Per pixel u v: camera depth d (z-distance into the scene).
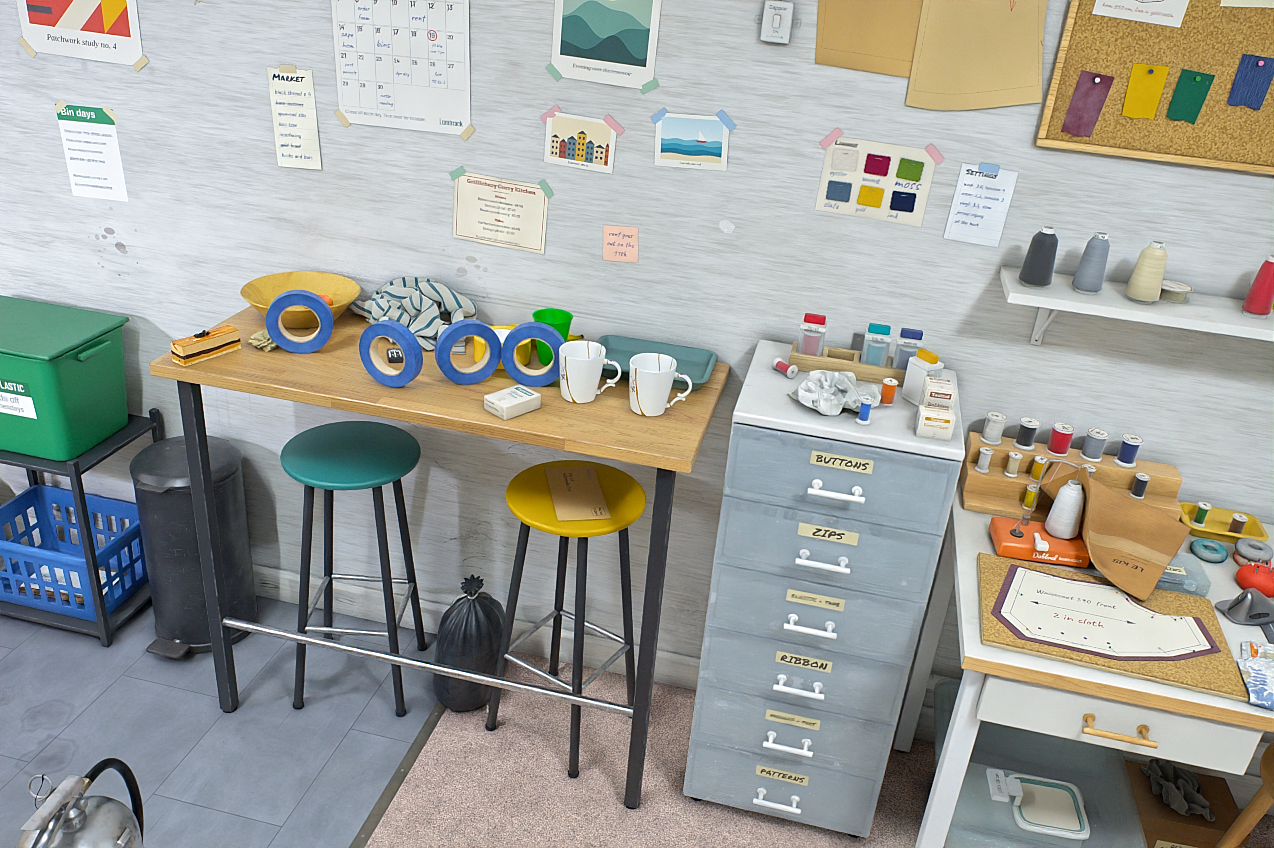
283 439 2.597
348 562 2.721
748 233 2.113
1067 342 2.063
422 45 2.096
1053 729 1.670
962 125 1.936
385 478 2.192
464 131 2.153
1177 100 1.825
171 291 2.484
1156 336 2.019
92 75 2.289
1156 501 2.032
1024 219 1.982
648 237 2.163
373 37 2.112
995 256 2.023
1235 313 1.873
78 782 1.597
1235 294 1.955
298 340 2.090
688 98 2.026
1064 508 1.886
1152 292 1.860
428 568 2.669
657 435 1.905
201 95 2.252
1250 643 1.717
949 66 1.894
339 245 2.331
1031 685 1.644
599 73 2.041
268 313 2.051
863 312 2.129
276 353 2.091
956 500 2.087
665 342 2.255
